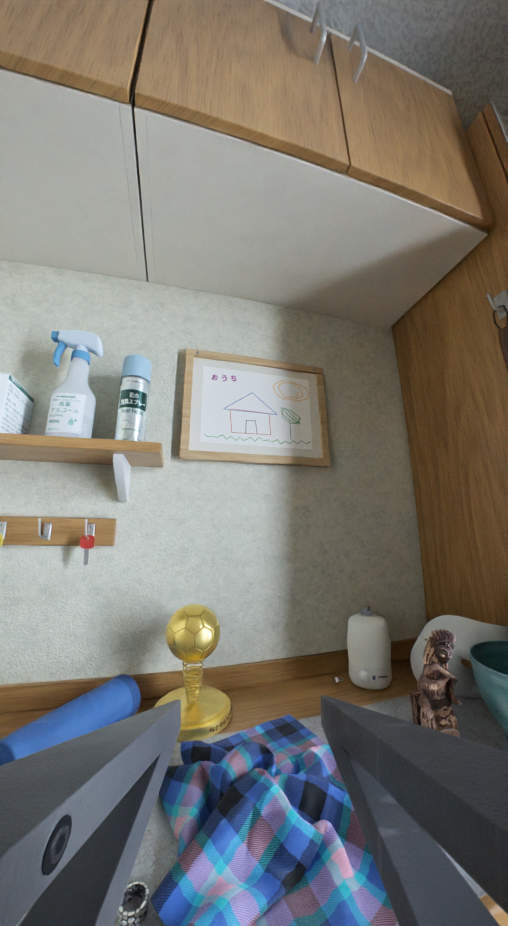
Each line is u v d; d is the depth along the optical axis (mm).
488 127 546
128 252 580
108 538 517
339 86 483
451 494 617
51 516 509
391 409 771
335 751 82
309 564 621
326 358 748
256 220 523
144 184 457
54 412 471
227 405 635
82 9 357
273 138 402
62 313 590
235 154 420
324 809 258
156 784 72
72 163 422
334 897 195
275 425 656
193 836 233
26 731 300
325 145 428
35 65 320
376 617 543
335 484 677
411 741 58
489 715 409
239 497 611
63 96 348
